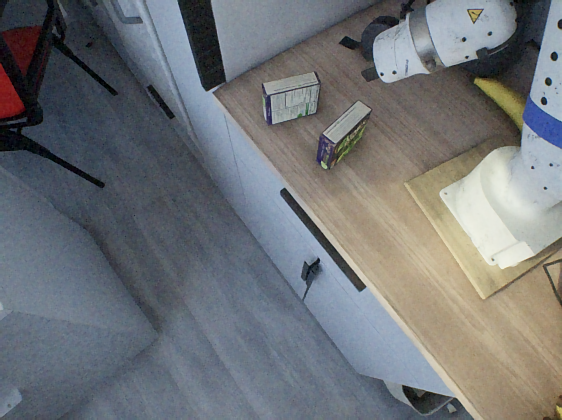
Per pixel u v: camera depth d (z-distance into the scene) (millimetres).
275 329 1341
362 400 1240
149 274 1427
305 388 1260
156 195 1560
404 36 407
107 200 1555
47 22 1186
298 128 578
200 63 546
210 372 1285
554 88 216
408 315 465
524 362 437
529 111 247
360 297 617
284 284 1405
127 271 1432
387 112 588
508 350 443
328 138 486
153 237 1486
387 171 546
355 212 521
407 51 405
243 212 1235
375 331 663
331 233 509
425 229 510
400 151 559
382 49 427
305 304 1262
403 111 589
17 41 1013
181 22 567
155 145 1658
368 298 580
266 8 537
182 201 1547
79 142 1675
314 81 524
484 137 568
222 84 617
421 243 502
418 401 1141
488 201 434
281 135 573
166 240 1481
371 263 492
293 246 850
